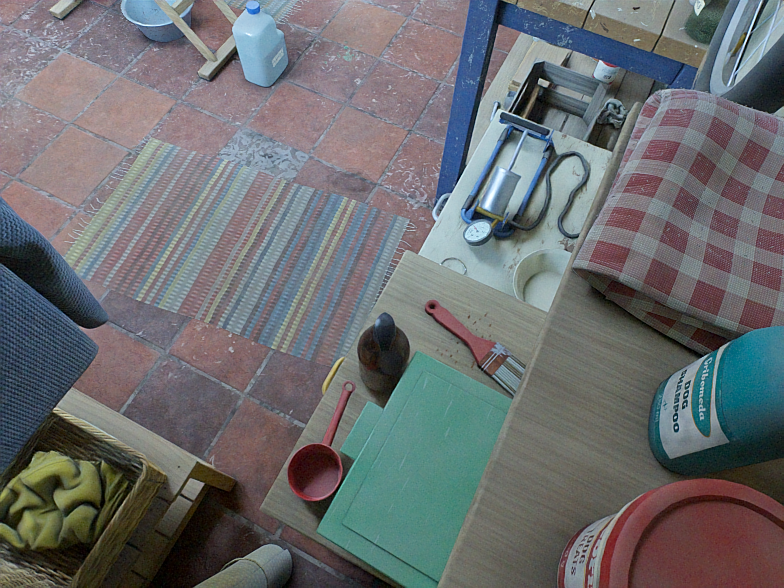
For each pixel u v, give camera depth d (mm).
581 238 421
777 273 372
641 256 373
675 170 394
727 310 361
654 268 370
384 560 573
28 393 681
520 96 1770
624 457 348
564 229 1138
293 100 2100
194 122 2036
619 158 456
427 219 1878
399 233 1846
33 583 969
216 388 1592
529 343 872
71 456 1108
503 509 332
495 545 323
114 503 1045
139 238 1803
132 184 1898
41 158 1939
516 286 1026
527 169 1205
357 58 2213
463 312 893
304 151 1992
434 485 605
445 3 2378
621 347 381
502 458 345
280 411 1571
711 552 222
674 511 229
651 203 388
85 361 754
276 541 1421
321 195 1904
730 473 345
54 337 678
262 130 2029
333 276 1763
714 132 402
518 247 1115
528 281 1076
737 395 266
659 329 382
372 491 601
